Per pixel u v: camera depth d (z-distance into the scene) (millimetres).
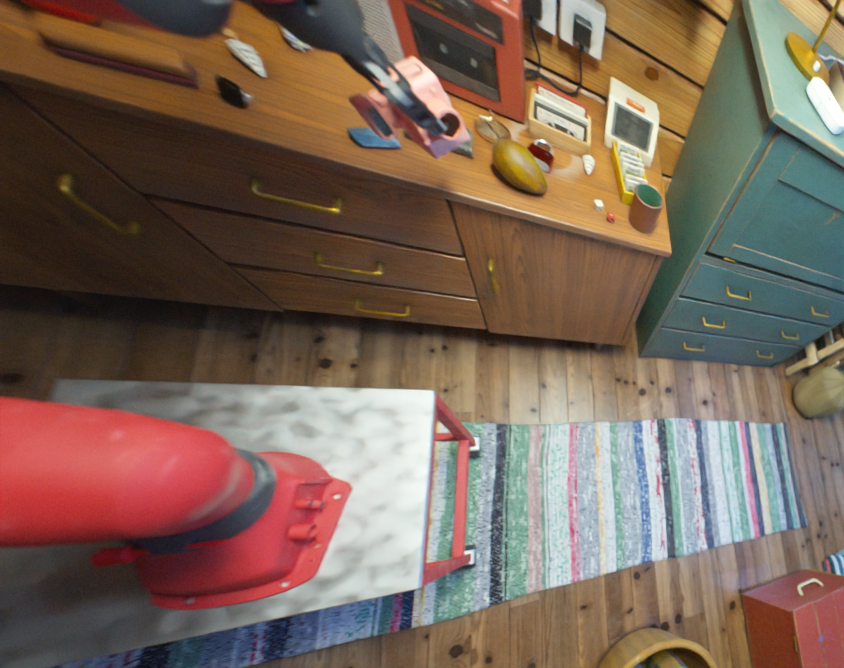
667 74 827
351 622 851
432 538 973
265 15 524
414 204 622
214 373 843
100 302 775
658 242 826
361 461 561
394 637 886
